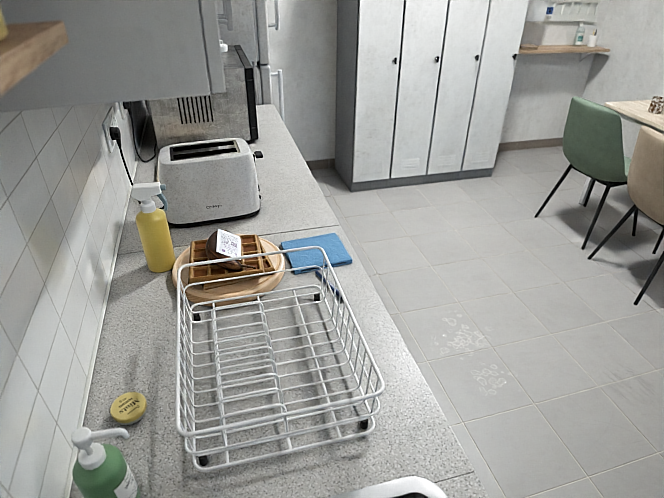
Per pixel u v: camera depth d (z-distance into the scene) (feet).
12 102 1.685
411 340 7.028
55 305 2.358
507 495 5.007
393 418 2.477
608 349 6.860
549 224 9.978
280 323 3.096
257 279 3.362
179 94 1.835
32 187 2.268
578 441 5.560
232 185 4.018
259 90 7.250
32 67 1.157
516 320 7.406
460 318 7.445
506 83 10.518
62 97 1.724
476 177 11.907
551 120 13.373
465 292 8.002
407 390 2.635
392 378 2.709
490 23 9.614
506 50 10.055
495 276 8.392
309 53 10.558
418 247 9.178
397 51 9.452
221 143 4.202
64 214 2.692
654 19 10.573
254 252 3.476
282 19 9.997
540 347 6.903
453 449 2.321
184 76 1.802
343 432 2.404
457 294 7.955
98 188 3.546
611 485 5.076
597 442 5.543
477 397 6.135
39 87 1.683
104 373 2.714
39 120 2.475
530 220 10.115
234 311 3.192
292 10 9.946
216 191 4.000
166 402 2.549
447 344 6.958
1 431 1.644
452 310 7.607
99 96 1.758
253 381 2.587
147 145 5.804
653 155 6.879
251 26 6.660
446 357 6.743
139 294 3.336
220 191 4.011
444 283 8.215
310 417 2.480
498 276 8.399
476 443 5.556
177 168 3.799
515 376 6.435
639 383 6.306
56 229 2.527
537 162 12.858
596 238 9.513
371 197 10.961
